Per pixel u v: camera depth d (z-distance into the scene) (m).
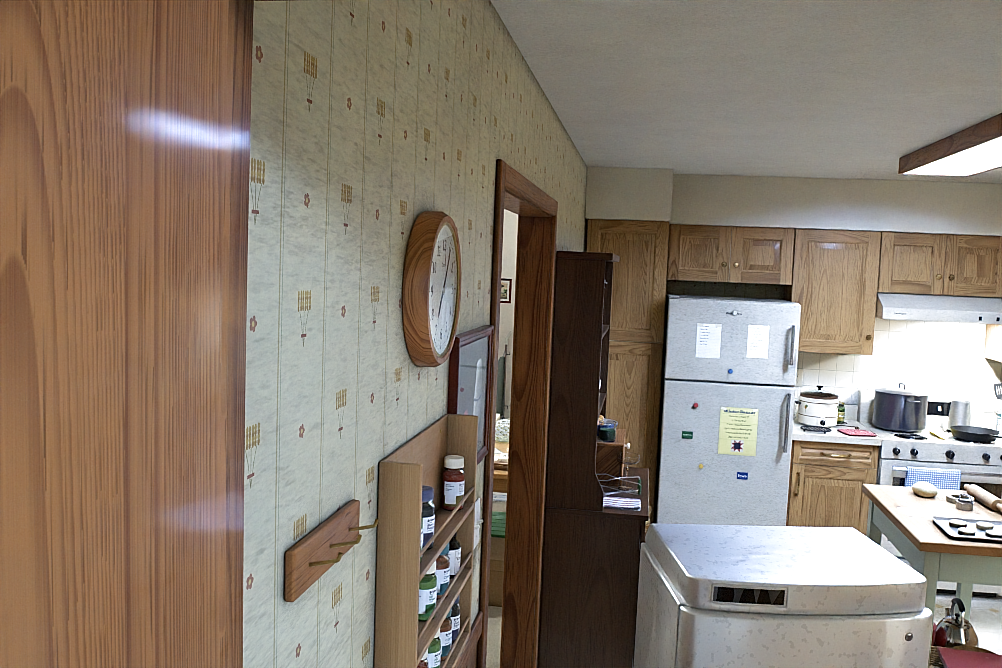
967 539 3.219
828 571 2.563
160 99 0.458
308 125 0.982
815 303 5.377
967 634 3.738
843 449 5.112
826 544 2.823
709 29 2.157
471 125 1.861
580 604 3.671
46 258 0.372
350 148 1.123
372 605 1.323
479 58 1.907
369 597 1.306
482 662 2.275
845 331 5.360
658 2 1.956
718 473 5.120
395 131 1.315
